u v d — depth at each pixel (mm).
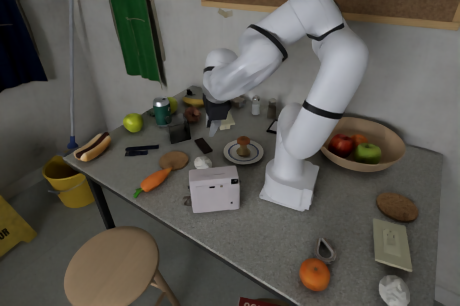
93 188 1072
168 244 1529
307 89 1141
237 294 1299
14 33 1582
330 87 509
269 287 605
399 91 953
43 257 1486
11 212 1491
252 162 927
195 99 1267
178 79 1552
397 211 750
